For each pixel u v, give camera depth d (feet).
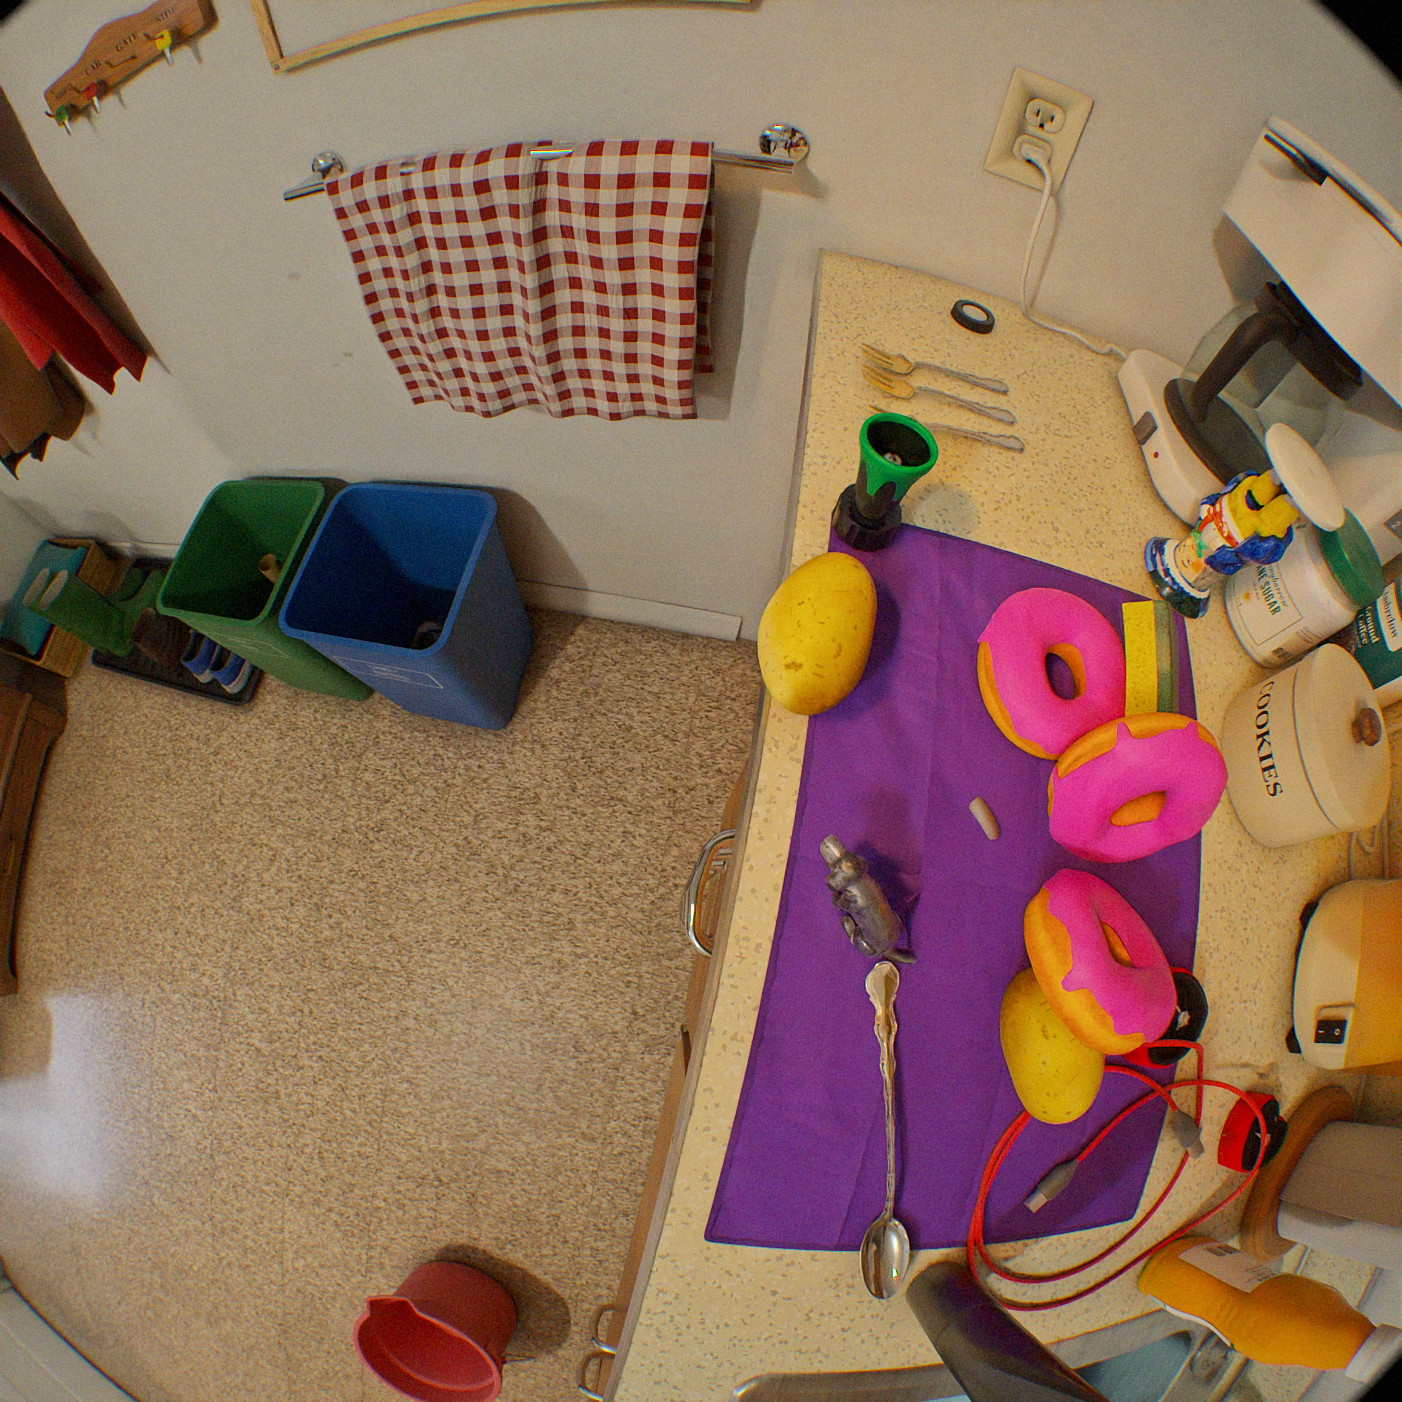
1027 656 0.941
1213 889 0.927
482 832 3.940
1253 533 0.833
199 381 2.343
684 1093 0.923
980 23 0.632
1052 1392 0.303
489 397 2.057
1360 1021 0.579
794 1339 0.689
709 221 1.372
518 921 3.764
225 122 0.966
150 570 4.659
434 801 4.001
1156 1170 0.745
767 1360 0.672
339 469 3.115
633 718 4.178
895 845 0.973
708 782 4.044
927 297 1.444
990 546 1.156
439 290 1.627
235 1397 2.037
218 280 1.705
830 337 1.357
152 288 1.659
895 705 1.048
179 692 4.260
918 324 1.394
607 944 3.725
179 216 1.317
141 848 3.836
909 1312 0.696
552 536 3.535
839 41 0.817
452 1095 3.390
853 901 0.834
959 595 1.118
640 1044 3.526
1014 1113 0.819
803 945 0.926
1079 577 1.138
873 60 0.850
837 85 0.956
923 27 0.704
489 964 3.675
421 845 3.908
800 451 1.222
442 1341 2.589
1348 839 0.935
